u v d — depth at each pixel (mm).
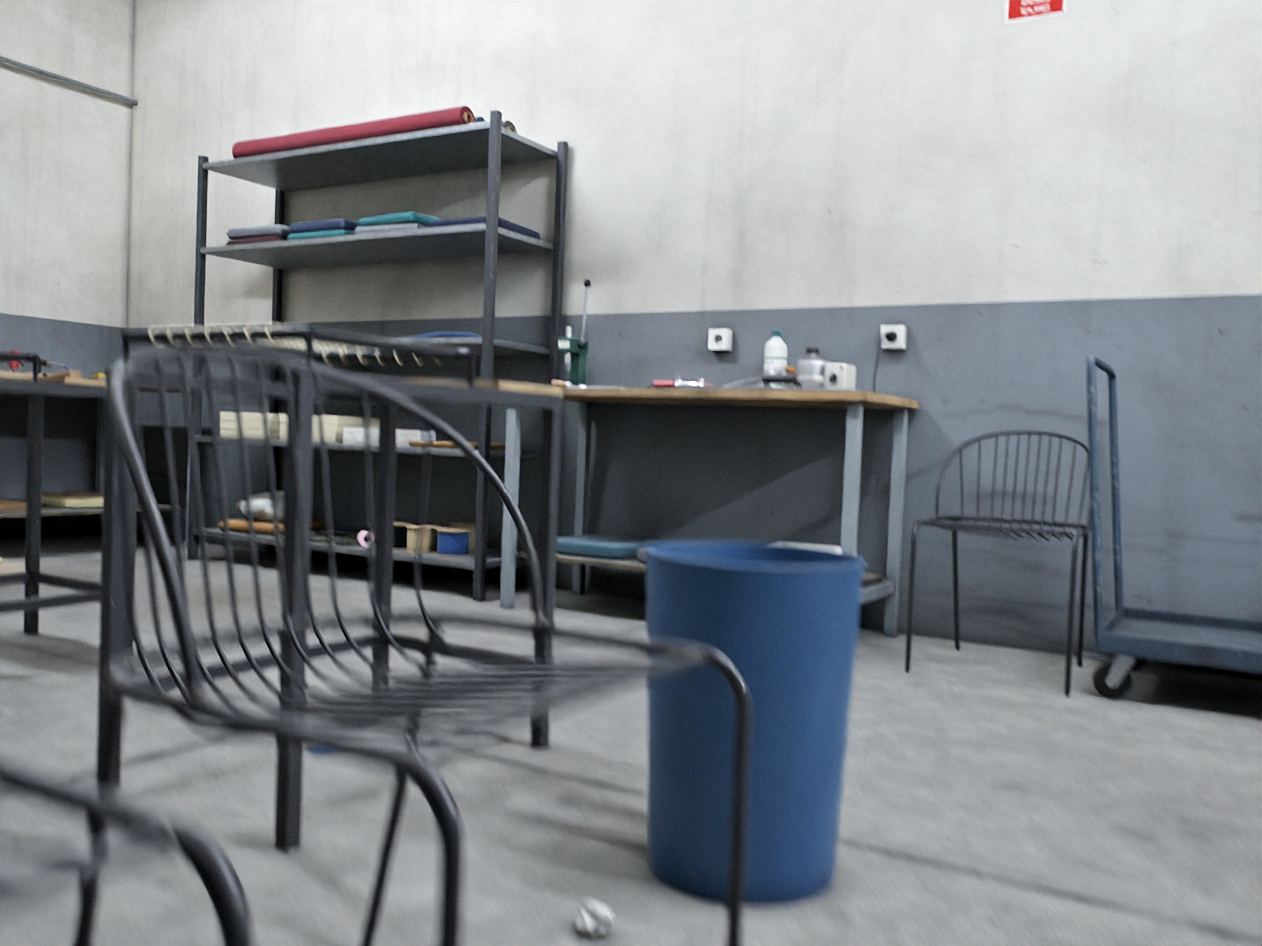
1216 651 2784
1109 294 3513
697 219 4291
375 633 2497
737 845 1073
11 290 5630
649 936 1438
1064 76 3579
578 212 4585
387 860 1282
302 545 1167
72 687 2633
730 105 4212
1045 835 1879
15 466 5695
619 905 1529
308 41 5420
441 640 1215
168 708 823
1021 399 3657
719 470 4249
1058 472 3429
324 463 1199
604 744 2326
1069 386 3578
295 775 1680
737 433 4207
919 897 1598
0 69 5525
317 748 741
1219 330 3351
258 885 1548
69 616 3561
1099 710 2822
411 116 4421
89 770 2021
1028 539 3649
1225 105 3339
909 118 3848
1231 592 3340
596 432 4546
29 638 3187
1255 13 3296
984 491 3723
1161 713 2817
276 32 5540
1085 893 1637
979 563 3733
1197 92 3378
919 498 3840
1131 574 3485
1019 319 3659
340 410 5323
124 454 860
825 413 4019
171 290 5993
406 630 3551
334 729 851
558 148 4569
